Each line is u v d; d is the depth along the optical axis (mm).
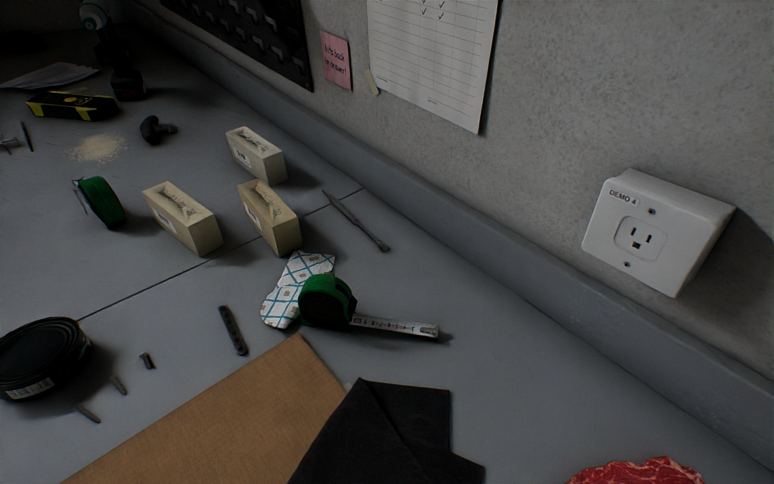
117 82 1068
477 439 450
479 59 497
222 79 1130
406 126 654
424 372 506
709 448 447
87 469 442
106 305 600
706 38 343
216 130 977
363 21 633
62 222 738
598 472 419
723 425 446
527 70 461
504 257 577
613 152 428
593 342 523
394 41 594
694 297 431
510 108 496
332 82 765
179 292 612
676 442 450
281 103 918
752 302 397
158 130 957
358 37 657
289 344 534
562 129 458
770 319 393
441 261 643
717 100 353
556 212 507
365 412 456
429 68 563
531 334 543
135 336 560
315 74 799
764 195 357
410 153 674
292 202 766
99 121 1012
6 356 512
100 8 980
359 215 733
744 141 351
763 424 417
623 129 412
